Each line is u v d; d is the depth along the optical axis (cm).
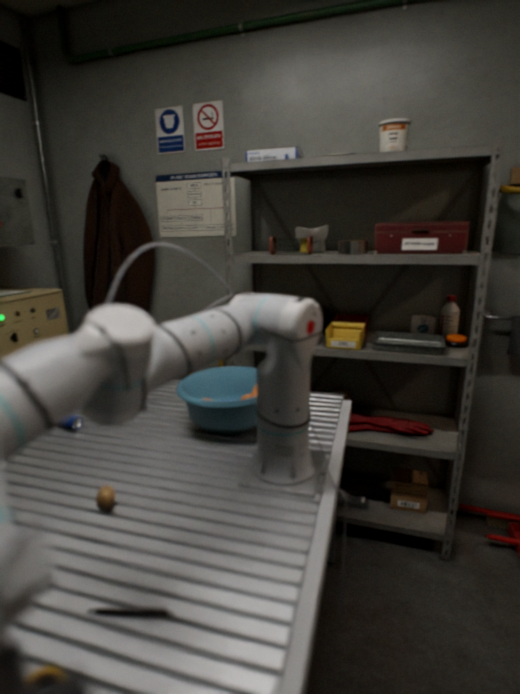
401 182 165.4
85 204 214.8
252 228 188.2
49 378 47.9
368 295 181.7
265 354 205.3
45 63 200.3
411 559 167.8
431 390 184.1
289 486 92.5
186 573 71.1
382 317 182.3
